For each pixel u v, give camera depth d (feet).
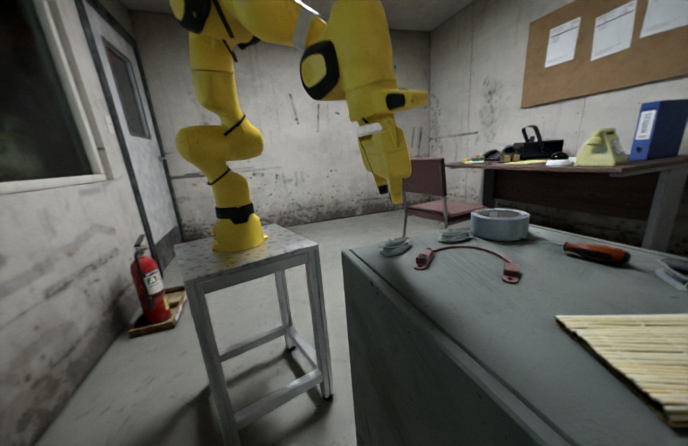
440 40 11.454
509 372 0.778
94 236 4.852
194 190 10.430
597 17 6.539
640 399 0.679
